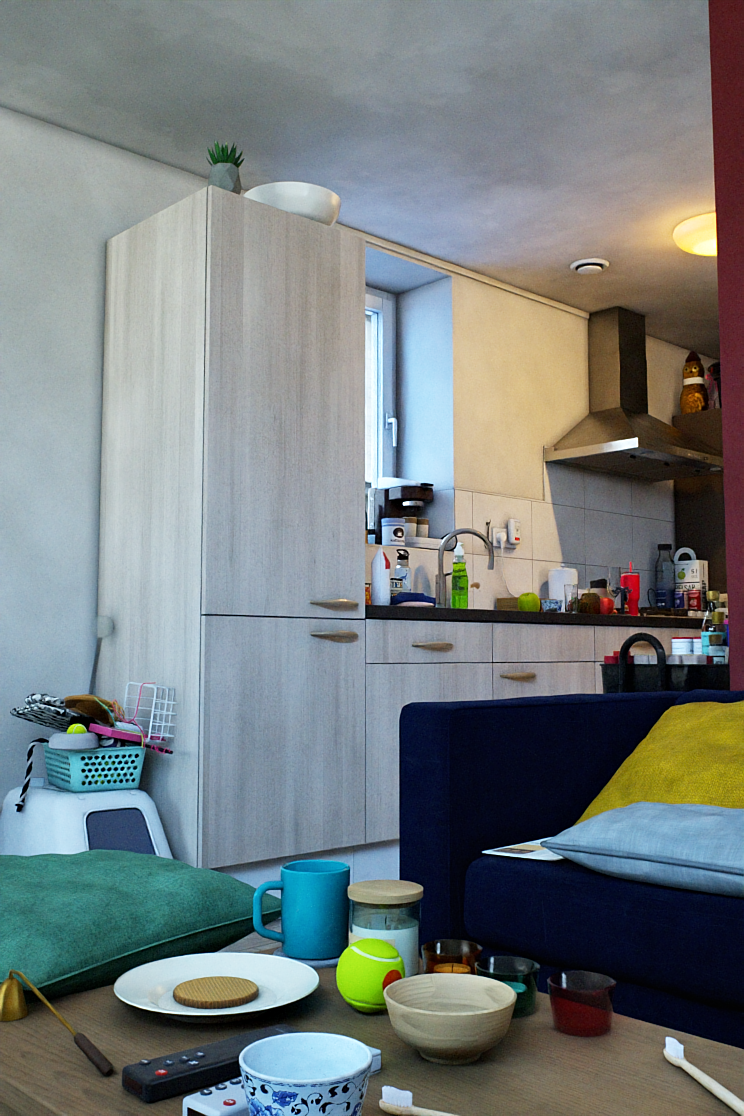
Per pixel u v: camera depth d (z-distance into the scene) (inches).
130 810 121.50
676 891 61.35
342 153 142.86
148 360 129.41
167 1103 32.86
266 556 123.86
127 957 46.13
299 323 129.61
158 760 122.30
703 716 81.02
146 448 128.44
